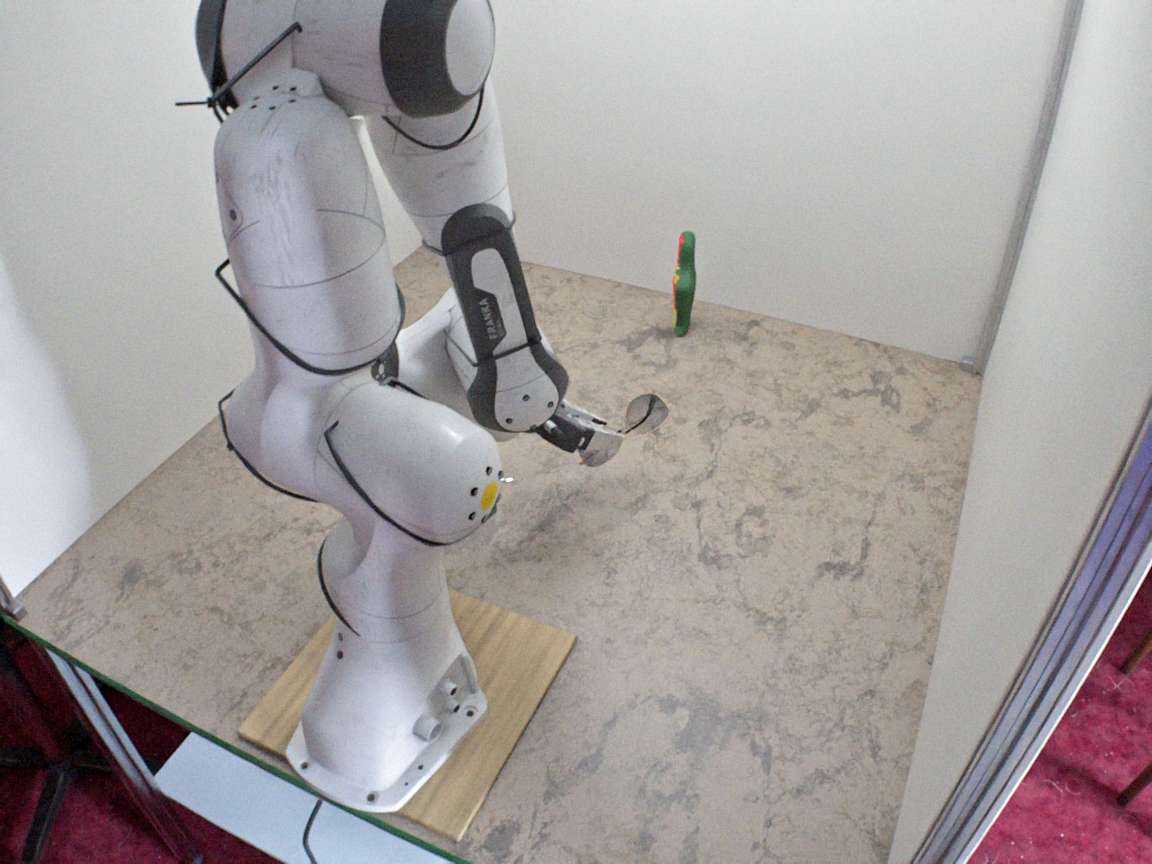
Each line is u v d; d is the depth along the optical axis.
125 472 1.194
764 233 1.459
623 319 1.541
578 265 1.652
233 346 1.337
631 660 1.002
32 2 0.865
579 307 1.571
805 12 1.224
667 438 1.298
